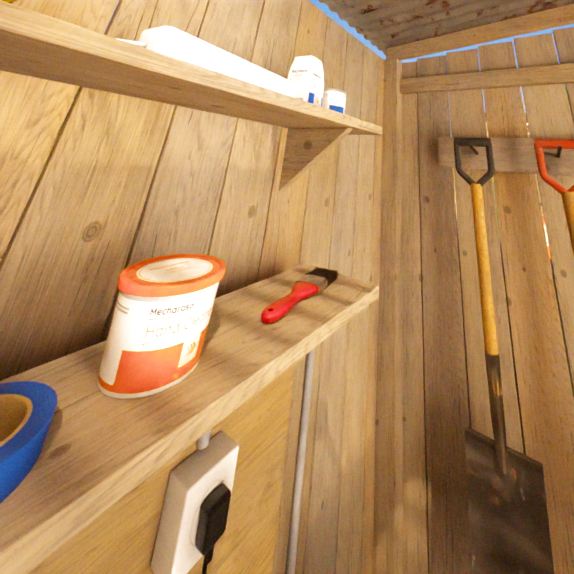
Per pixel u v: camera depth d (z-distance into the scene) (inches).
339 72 41.56
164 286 11.88
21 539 6.79
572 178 37.93
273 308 16.87
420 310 41.08
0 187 13.68
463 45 50.93
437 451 35.02
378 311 41.35
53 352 14.36
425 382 37.93
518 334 35.16
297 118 20.19
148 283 12.15
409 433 36.90
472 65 50.21
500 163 40.83
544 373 32.94
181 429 9.84
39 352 13.98
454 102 49.44
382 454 35.47
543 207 38.35
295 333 15.58
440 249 42.57
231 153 24.59
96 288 16.06
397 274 42.35
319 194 33.80
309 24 36.94
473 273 39.56
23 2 15.21
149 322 11.50
